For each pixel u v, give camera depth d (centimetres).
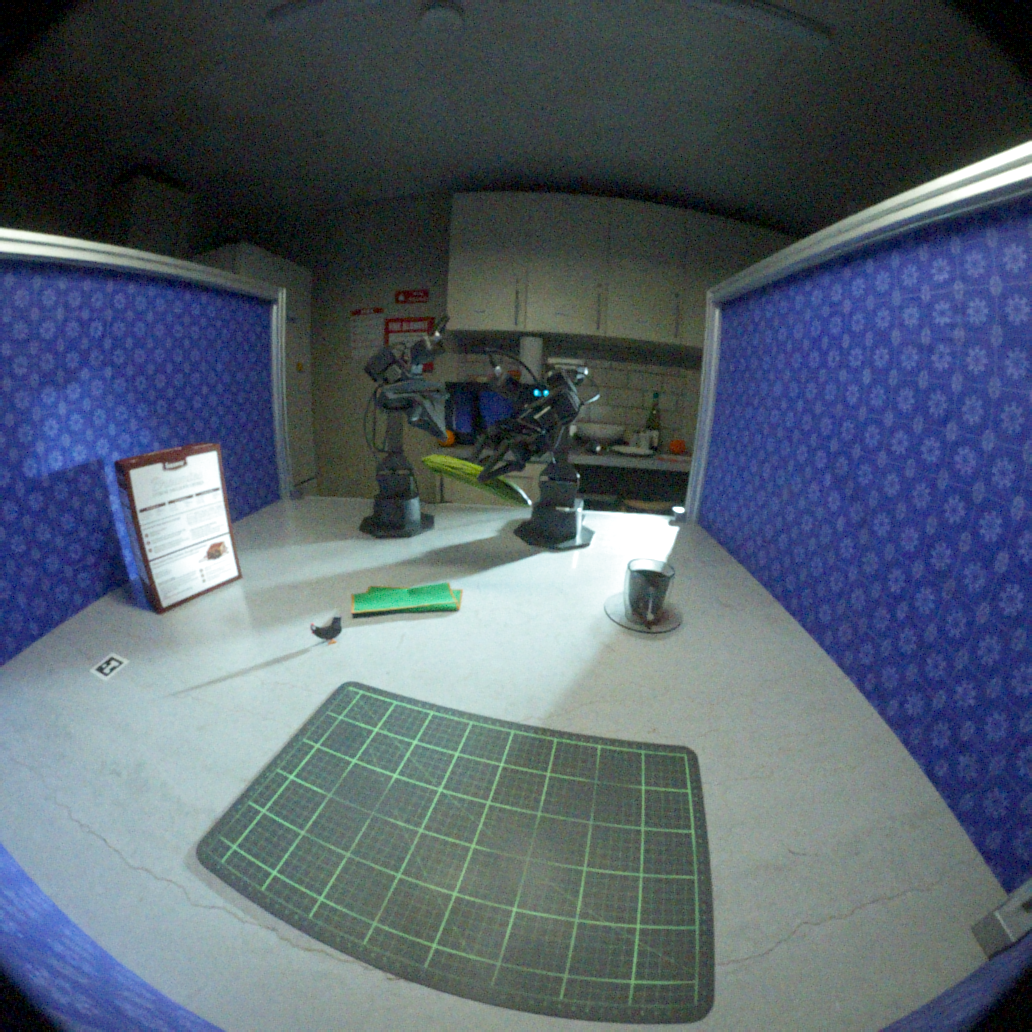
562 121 109.4
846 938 13.8
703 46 54.4
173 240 106.9
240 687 43.4
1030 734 13.9
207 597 63.0
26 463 36.2
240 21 34.9
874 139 62.8
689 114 91.1
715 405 106.4
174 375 72.3
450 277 167.7
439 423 65.7
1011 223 12.9
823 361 56.5
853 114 56.7
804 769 33.4
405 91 87.9
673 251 156.9
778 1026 9.1
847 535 51.8
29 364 33.0
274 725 38.7
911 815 22.5
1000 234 15.0
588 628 63.5
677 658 55.5
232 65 50.9
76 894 10.8
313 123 97.2
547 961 18.1
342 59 64.5
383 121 105.3
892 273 35.3
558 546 94.5
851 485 51.1
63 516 45.8
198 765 30.4
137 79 36.6
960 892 11.5
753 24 37.1
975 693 23.0
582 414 215.7
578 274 164.4
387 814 30.4
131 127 55.3
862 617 46.3
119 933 10.3
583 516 117.7
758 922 18.5
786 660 53.2
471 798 33.1
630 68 72.6
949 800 21.2
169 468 54.0
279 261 144.1
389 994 14.5
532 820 31.0
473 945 19.3
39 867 10.4
